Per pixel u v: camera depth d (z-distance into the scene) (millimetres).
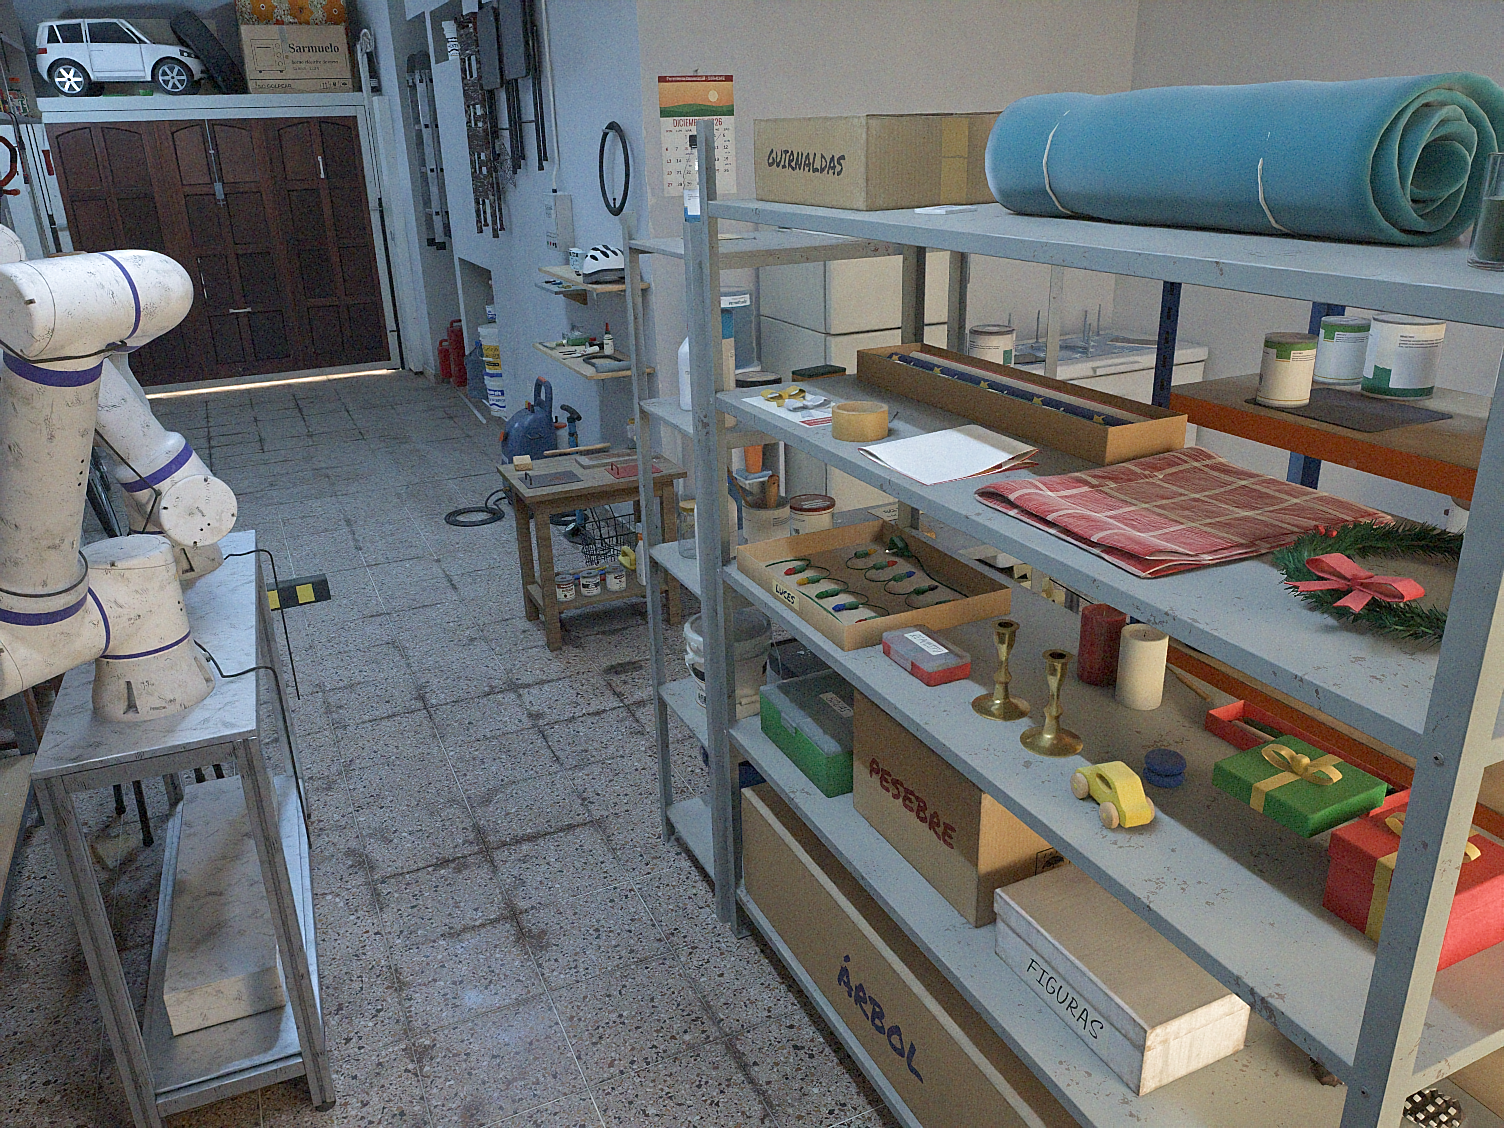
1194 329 4943
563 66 4900
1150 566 1277
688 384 2496
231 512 2459
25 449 1570
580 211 5046
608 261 4361
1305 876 1344
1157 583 1263
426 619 4498
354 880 2930
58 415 1552
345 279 8926
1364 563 1301
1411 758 1566
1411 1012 1015
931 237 1459
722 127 4296
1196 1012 1505
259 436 7367
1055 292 2556
